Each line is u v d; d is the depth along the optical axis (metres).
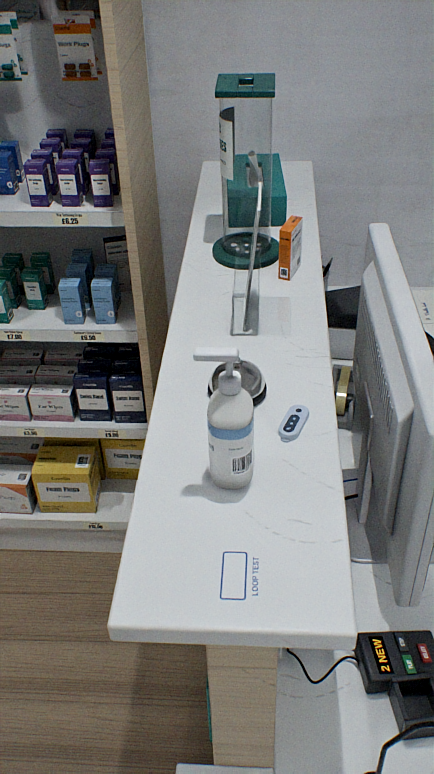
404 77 1.618
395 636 1.091
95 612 2.038
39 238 1.880
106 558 2.184
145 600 0.790
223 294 1.278
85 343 2.077
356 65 1.609
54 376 1.973
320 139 1.714
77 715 1.808
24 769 1.710
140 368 1.908
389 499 1.023
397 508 1.026
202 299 1.267
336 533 0.856
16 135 1.717
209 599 0.789
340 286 1.944
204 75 1.640
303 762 0.984
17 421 1.962
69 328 1.748
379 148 1.718
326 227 1.850
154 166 1.731
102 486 2.209
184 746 1.742
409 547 0.965
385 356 1.040
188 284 1.308
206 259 1.378
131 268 1.561
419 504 0.913
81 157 1.575
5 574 2.148
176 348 1.155
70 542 2.182
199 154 1.753
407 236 1.852
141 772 1.698
